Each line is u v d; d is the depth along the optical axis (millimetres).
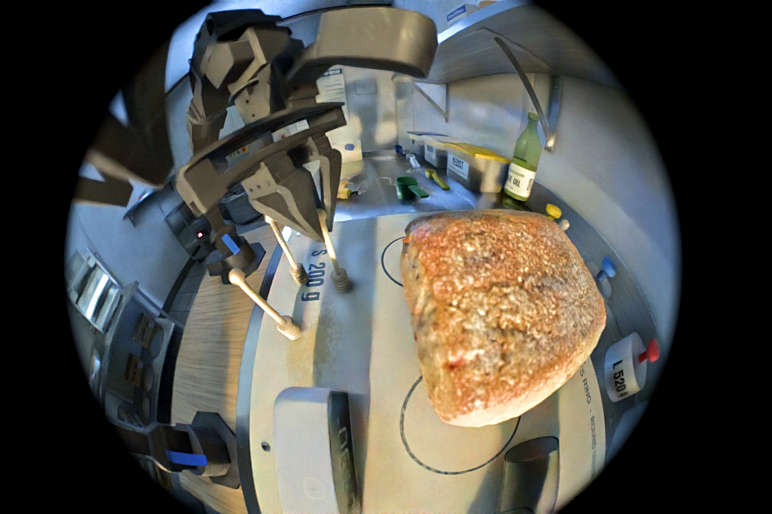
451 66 287
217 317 372
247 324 361
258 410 113
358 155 703
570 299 67
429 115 840
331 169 120
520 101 234
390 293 209
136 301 662
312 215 121
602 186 114
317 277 235
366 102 1359
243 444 84
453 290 85
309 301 208
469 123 526
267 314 197
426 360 83
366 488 62
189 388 206
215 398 213
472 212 121
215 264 470
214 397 214
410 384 135
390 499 51
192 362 262
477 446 78
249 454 77
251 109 60
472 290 82
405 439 98
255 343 180
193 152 108
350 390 135
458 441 88
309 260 260
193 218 1664
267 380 138
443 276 90
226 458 104
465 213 120
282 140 80
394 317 186
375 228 302
